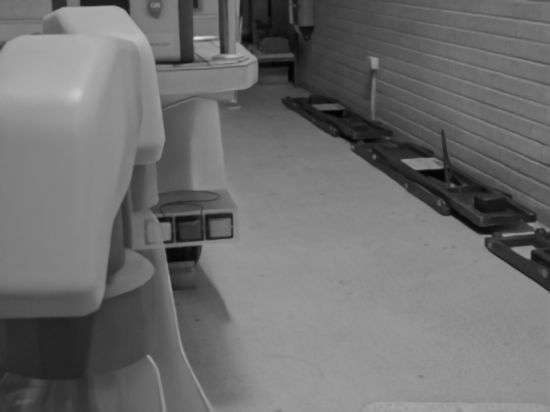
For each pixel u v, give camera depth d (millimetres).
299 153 5580
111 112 175
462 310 3071
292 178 4946
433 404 431
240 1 2167
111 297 180
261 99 7748
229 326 2960
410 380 2567
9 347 182
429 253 3666
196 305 3143
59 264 152
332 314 3049
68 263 152
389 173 4933
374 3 6204
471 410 424
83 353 180
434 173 5022
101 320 180
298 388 2527
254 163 5320
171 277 3228
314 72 7977
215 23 2137
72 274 152
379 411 424
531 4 4031
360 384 2546
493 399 2451
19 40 184
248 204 4431
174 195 3026
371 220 4137
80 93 160
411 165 4810
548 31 3899
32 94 159
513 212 4036
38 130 154
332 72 7390
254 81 1713
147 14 1602
